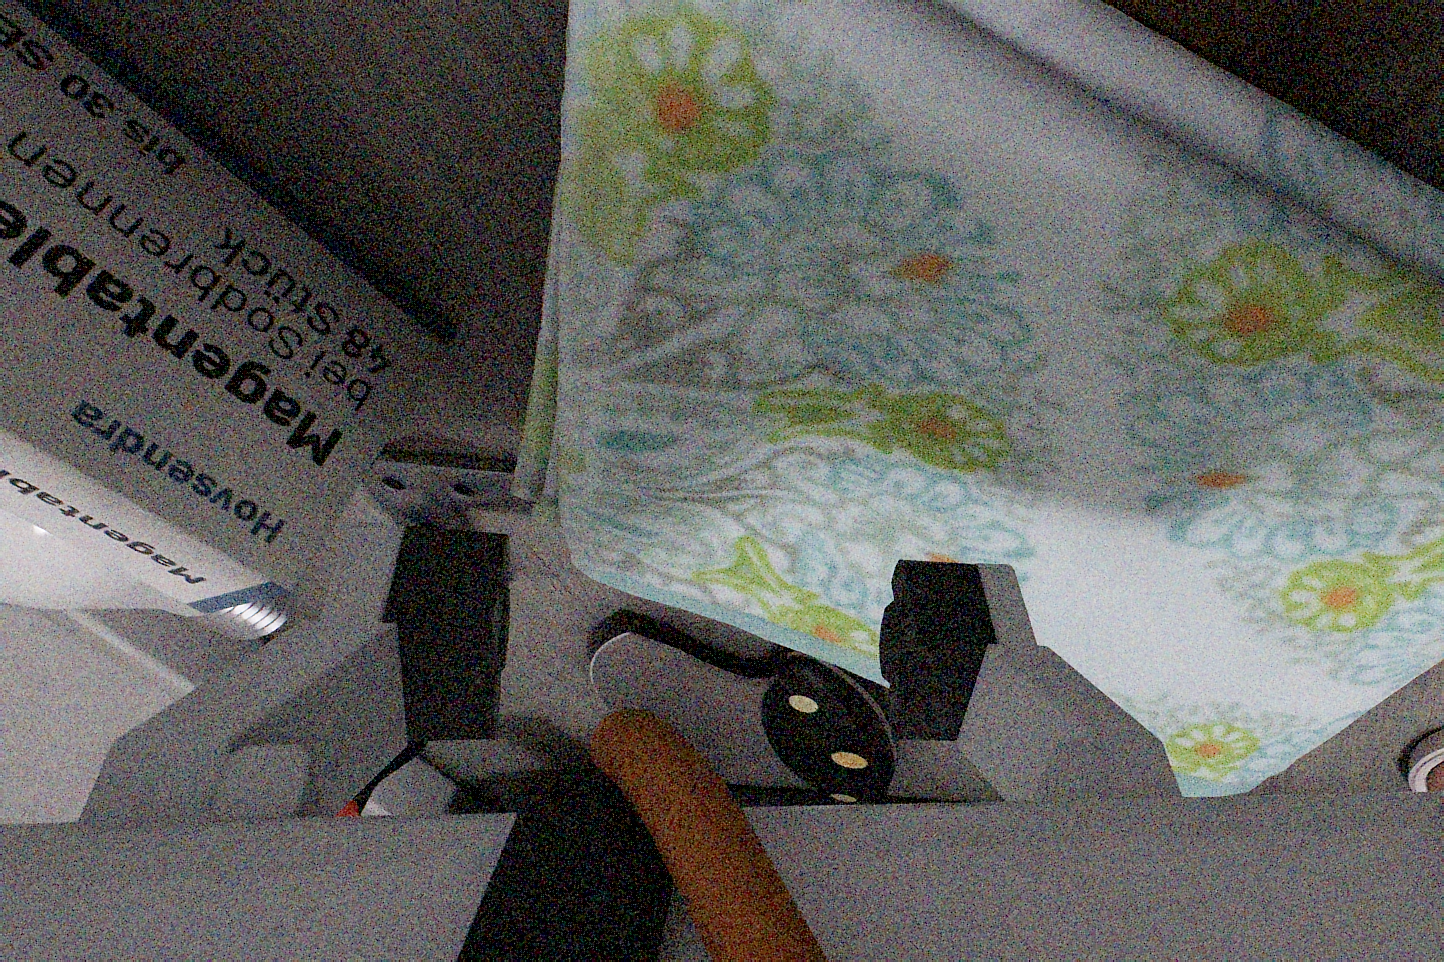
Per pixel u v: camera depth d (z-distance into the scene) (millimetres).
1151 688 286
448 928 86
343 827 90
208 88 228
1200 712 291
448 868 90
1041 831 111
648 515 253
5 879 79
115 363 215
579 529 263
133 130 223
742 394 220
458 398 299
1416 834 127
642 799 93
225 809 95
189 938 80
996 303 198
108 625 370
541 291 263
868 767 408
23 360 203
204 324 229
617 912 88
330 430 247
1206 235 179
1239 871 115
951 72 165
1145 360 200
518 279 261
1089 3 183
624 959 84
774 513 263
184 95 230
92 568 295
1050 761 130
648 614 380
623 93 166
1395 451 211
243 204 239
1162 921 108
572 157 175
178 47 221
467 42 213
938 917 100
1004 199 175
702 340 209
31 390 203
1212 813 120
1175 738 302
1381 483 218
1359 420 207
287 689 106
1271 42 196
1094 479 232
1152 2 191
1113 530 243
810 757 407
